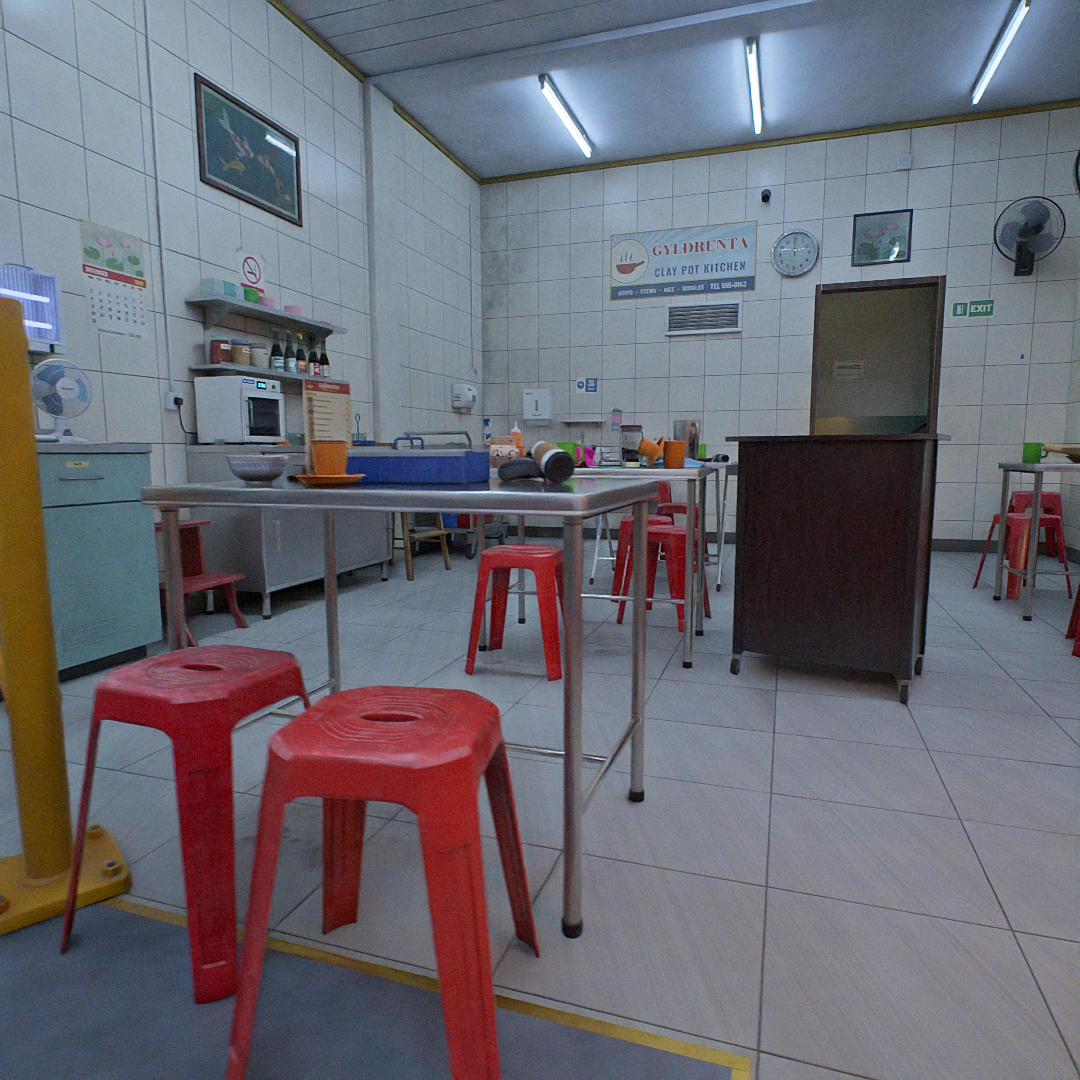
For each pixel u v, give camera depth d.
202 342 3.676
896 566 2.351
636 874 1.414
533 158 6.316
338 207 4.723
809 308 6.032
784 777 1.831
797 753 1.977
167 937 1.235
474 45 4.549
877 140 5.731
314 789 0.887
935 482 2.583
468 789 0.906
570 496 1.106
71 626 2.570
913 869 1.427
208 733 1.111
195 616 3.666
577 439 6.799
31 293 2.835
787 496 2.518
